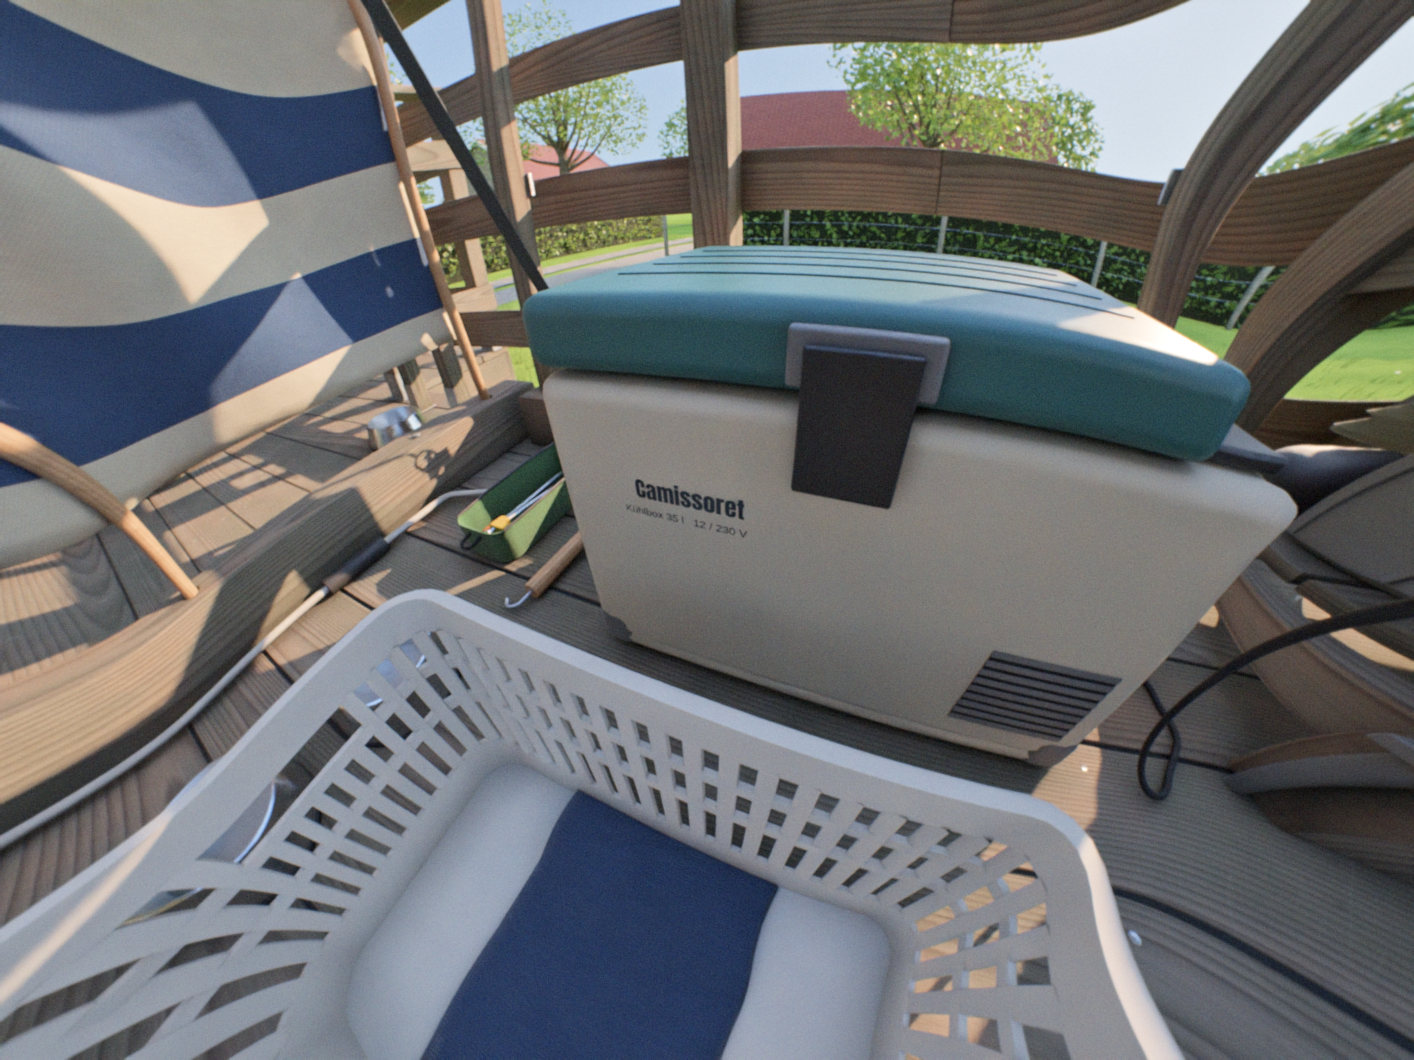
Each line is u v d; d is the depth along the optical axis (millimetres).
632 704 244
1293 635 202
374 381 1532
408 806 362
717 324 235
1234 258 410
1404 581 288
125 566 678
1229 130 292
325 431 1163
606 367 286
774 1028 218
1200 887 244
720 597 377
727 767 236
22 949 137
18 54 320
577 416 319
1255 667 314
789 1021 221
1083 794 323
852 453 230
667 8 518
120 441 370
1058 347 172
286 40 414
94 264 318
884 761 194
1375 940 231
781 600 347
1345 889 246
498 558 640
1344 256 303
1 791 310
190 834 165
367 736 277
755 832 266
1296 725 326
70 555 726
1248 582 343
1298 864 253
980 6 383
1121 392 166
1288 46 274
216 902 173
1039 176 481
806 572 318
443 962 249
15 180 290
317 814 337
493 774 386
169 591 610
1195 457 163
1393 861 243
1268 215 381
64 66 332
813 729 420
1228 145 294
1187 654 414
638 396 290
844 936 267
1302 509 375
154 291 353
